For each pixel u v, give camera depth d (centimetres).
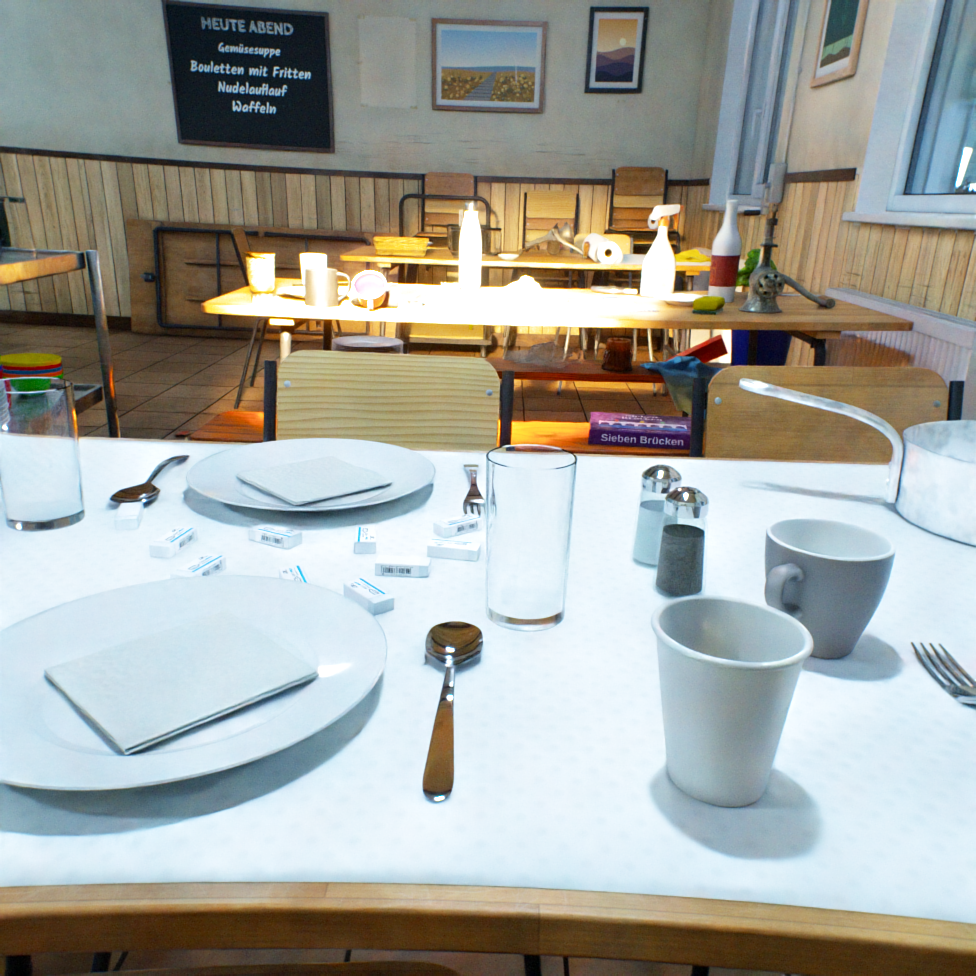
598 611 69.8
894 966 41.4
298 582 68.3
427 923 41.4
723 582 75.9
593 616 68.9
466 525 84.5
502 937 41.5
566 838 45.7
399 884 42.6
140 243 631.6
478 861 44.0
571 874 43.4
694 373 313.9
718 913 41.8
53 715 54.2
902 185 318.1
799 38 402.0
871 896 43.3
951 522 86.5
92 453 106.2
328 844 44.9
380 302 237.8
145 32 598.4
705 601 51.5
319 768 50.4
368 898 41.8
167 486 95.6
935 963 41.2
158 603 66.1
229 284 634.2
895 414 129.6
